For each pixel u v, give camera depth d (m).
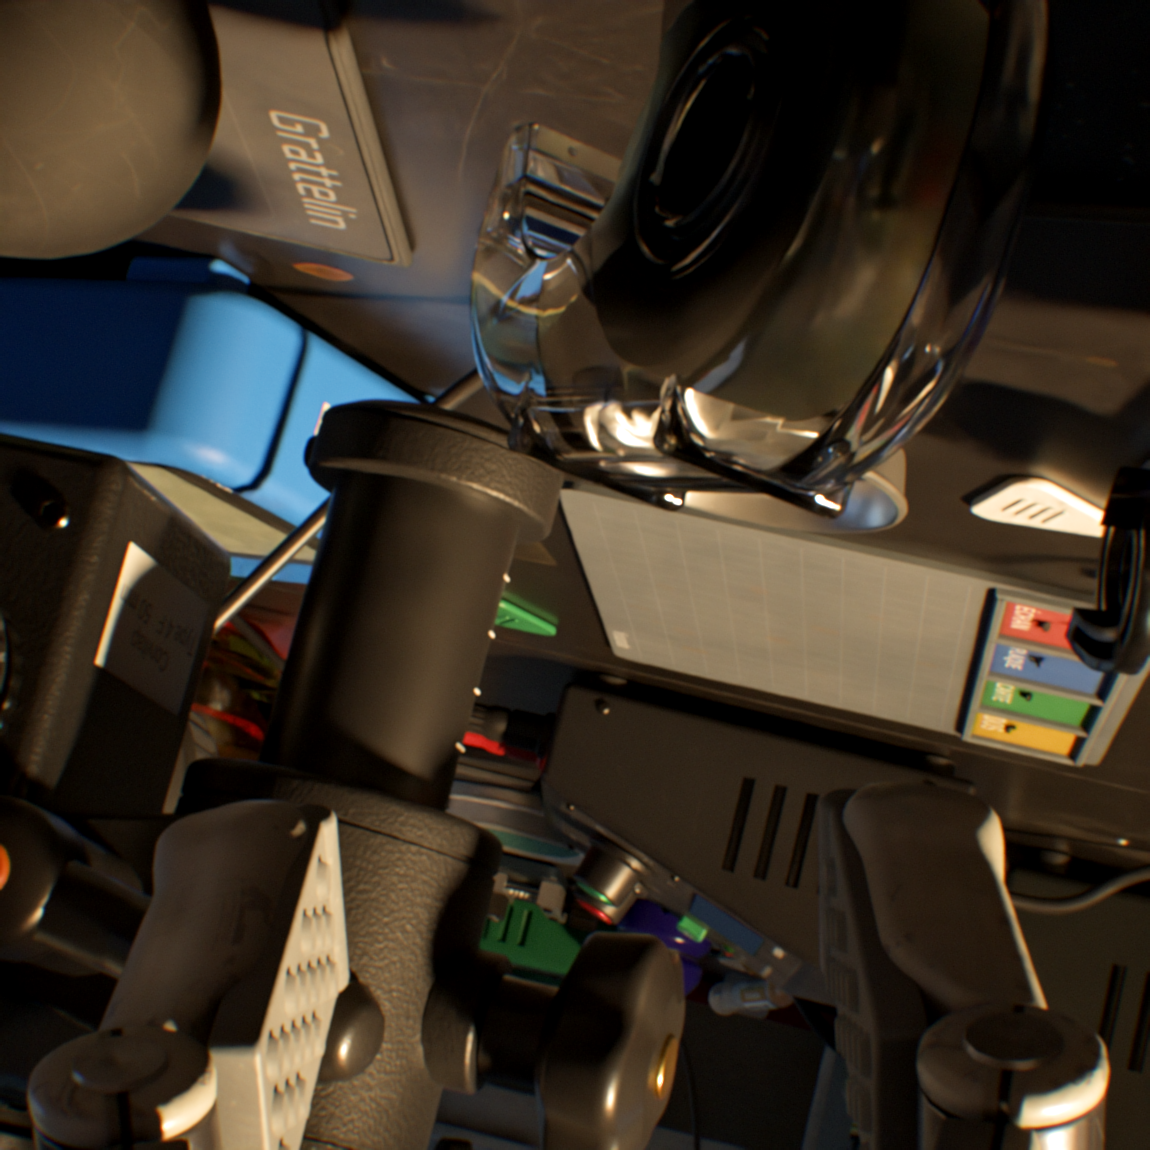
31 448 0.442
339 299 0.560
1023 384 0.505
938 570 0.643
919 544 0.632
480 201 0.483
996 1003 0.183
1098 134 0.392
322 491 0.566
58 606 0.434
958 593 0.659
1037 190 0.417
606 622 0.793
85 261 0.579
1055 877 0.986
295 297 0.566
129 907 0.386
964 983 0.185
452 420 0.440
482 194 0.479
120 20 0.358
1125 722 0.760
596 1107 0.410
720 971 1.771
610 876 0.882
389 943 0.422
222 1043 0.183
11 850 0.389
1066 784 0.868
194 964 0.191
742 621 0.747
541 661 0.888
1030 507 0.572
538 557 0.743
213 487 0.570
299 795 0.423
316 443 0.453
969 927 0.193
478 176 0.471
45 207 0.368
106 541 0.438
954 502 0.592
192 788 0.436
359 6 0.413
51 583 0.435
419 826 0.425
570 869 1.402
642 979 0.417
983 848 0.204
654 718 0.870
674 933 1.439
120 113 0.363
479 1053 0.427
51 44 0.352
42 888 0.388
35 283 0.570
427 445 0.439
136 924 0.383
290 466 0.557
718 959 1.543
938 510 0.601
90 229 0.377
